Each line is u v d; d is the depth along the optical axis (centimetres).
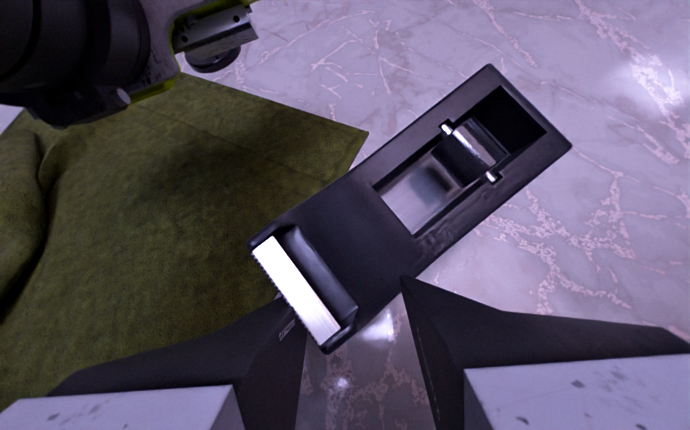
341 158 23.1
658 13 25.3
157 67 11.8
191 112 28.5
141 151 27.1
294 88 28.3
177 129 27.7
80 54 8.1
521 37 26.6
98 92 8.8
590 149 20.6
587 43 25.0
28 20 6.3
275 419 5.5
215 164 25.0
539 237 18.4
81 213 24.9
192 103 29.1
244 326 6.5
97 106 9.0
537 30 26.6
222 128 26.8
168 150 26.6
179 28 12.2
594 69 23.6
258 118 26.7
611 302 16.2
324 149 23.8
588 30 25.6
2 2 5.7
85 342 19.6
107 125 29.1
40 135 30.7
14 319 21.3
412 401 15.6
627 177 19.2
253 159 24.5
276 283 7.8
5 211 22.3
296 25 33.0
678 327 15.3
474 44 27.1
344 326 7.6
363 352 17.1
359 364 16.8
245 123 26.6
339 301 8.7
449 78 25.7
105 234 23.5
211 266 20.7
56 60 7.5
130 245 22.6
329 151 23.6
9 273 21.3
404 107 25.0
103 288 21.3
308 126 25.2
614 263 17.1
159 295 20.3
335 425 15.7
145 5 10.9
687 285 16.0
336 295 8.7
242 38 14.3
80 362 19.1
